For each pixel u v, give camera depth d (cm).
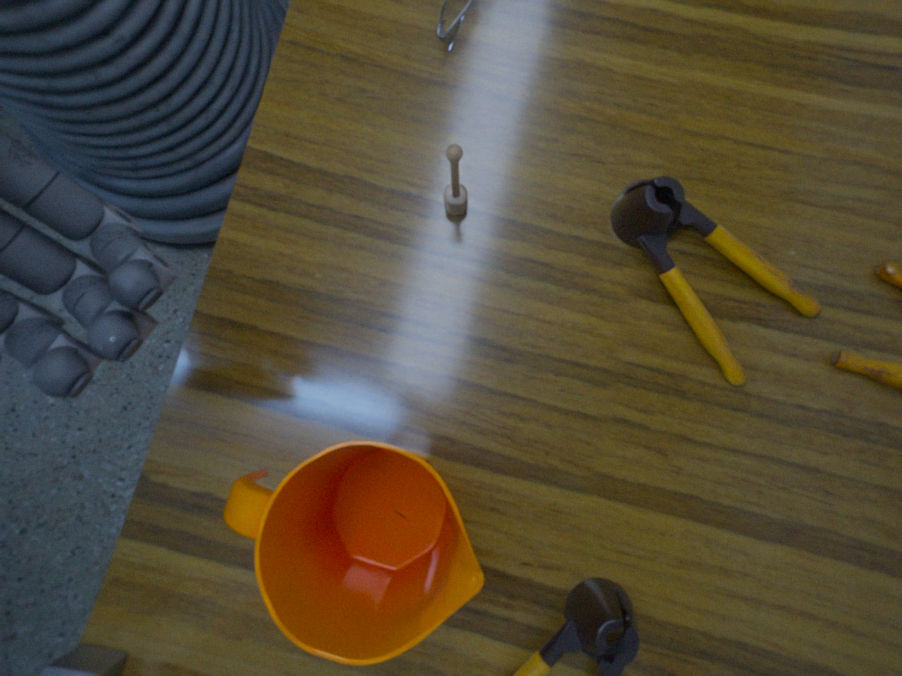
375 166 53.6
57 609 127.7
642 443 50.3
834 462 50.0
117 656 47.8
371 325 51.8
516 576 49.1
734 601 48.7
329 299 52.1
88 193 34.5
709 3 55.1
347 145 53.8
